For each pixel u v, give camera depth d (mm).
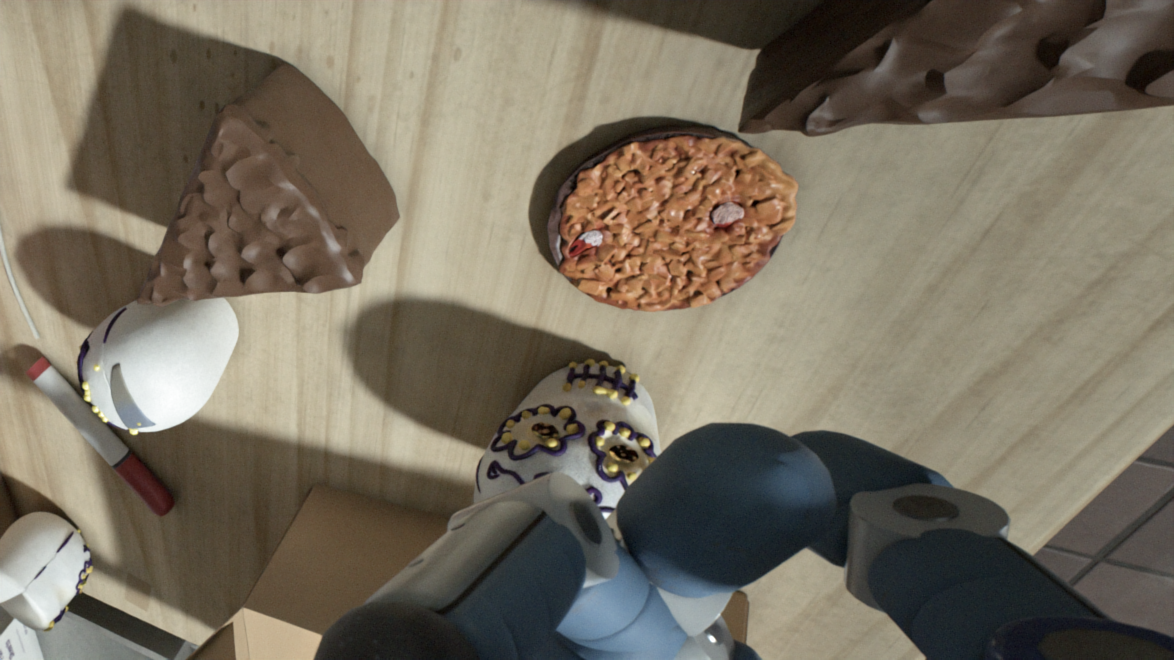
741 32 256
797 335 296
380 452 437
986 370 275
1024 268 255
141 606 676
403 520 441
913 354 282
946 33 187
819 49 215
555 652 137
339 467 460
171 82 374
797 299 290
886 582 125
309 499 468
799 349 299
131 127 401
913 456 300
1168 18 173
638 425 315
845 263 277
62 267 487
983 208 252
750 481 111
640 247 299
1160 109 224
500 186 321
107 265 466
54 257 486
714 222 281
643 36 269
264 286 332
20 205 476
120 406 408
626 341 330
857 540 133
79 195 446
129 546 631
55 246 480
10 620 786
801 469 111
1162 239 238
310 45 330
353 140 335
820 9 238
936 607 117
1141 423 264
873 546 130
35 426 604
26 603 608
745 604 363
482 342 366
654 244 296
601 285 314
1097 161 235
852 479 138
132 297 470
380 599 101
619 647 129
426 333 379
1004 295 261
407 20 305
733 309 302
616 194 293
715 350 314
